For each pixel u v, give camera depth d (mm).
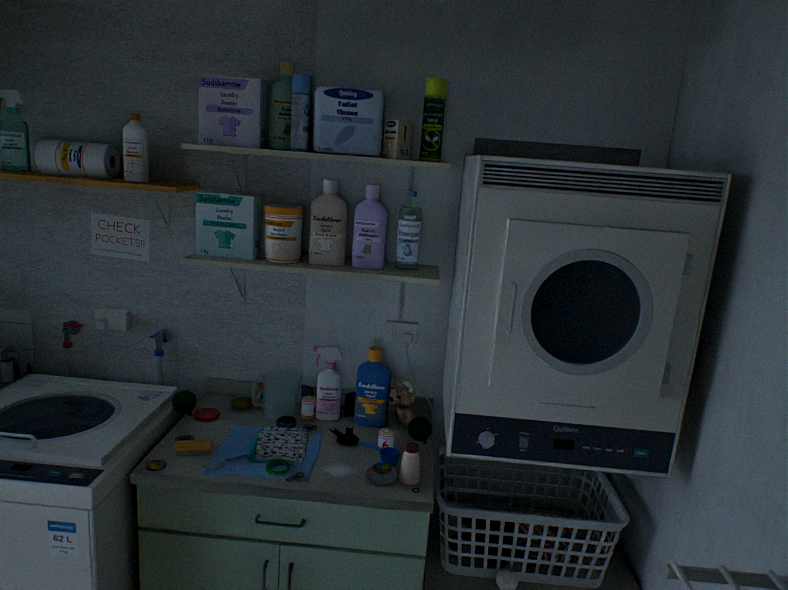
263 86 1806
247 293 2107
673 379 1512
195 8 1898
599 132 1915
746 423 1352
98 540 1554
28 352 2201
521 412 1556
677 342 1489
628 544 1976
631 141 1916
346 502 1610
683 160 1803
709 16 1711
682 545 1604
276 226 1848
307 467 1719
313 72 1922
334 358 1993
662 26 1833
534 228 1410
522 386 1503
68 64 1960
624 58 1860
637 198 1414
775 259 1295
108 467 1599
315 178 2001
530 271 1435
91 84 1971
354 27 1884
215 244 1895
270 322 2128
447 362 1914
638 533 1902
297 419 2022
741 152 1473
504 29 1860
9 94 1884
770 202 1332
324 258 1889
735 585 1061
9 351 2124
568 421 1554
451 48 1882
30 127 2016
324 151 1800
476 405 1559
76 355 2200
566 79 1884
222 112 1796
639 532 1895
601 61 1866
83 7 1917
